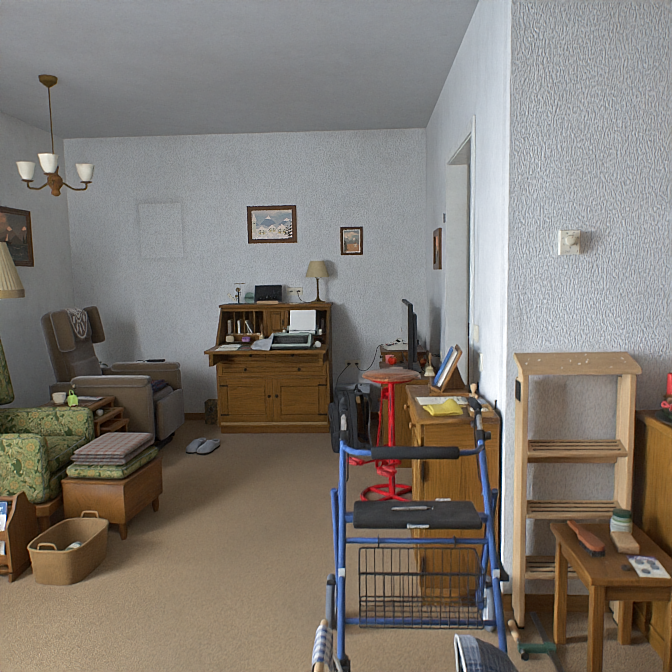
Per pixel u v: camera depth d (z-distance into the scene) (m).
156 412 4.363
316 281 5.252
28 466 2.958
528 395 2.174
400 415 4.109
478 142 2.805
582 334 2.267
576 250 2.210
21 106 4.337
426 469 2.389
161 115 4.649
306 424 5.057
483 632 2.259
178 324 5.519
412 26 3.033
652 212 2.204
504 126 2.277
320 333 4.858
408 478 3.942
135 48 3.263
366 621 1.747
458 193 3.863
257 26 3.000
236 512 3.432
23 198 4.747
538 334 2.275
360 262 5.371
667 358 2.261
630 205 2.205
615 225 2.216
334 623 2.231
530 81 2.174
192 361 5.552
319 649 1.459
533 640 2.205
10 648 2.212
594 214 2.215
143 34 3.075
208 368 5.551
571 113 2.179
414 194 5.281
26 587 2.644
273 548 2.976
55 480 3.088
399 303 5.395
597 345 2.269
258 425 5.070
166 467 4.252
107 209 5.432
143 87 3.946
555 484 2.337
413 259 5.345
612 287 2.242
